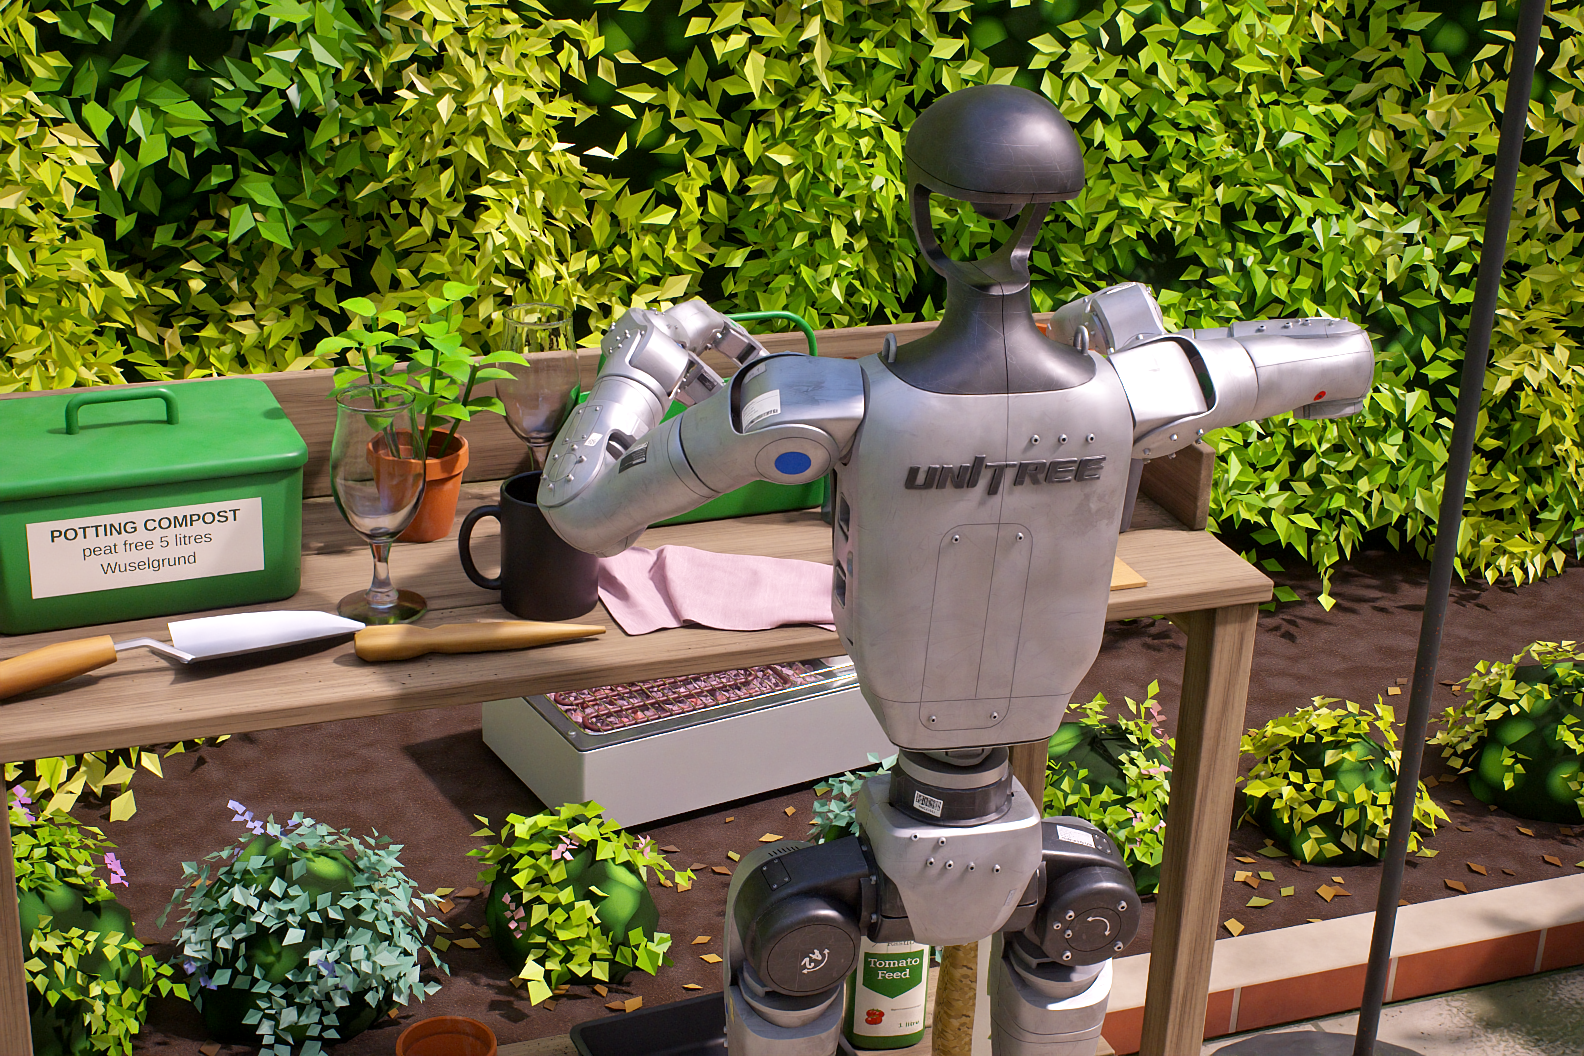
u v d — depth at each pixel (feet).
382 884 9.509
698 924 9.798
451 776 10.861
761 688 10.875
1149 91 11.675
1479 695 11.108
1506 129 7.342
